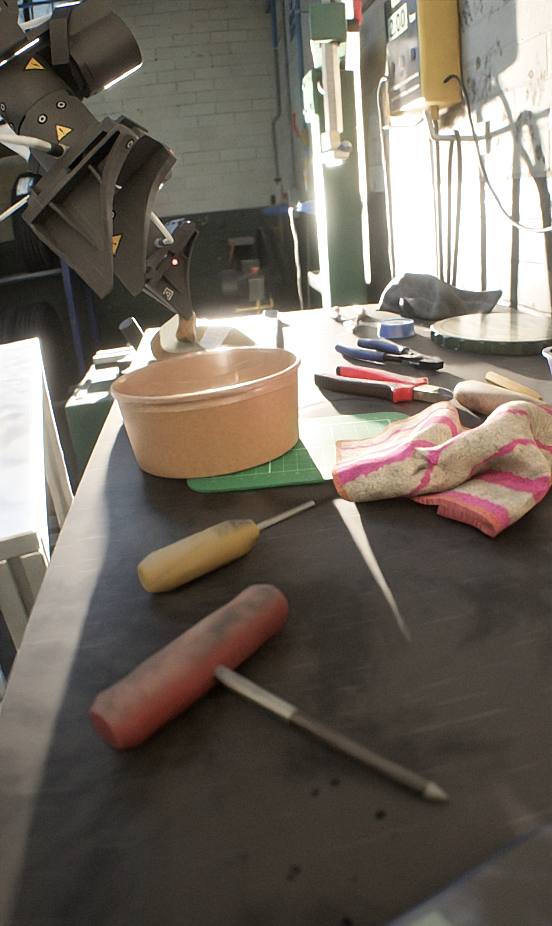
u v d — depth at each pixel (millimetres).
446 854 174
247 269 2966
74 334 3181
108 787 201
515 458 366
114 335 3823
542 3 777
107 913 155
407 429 465
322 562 337
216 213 3686
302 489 424
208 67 3320
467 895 141
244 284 2961
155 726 217
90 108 3249
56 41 394
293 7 2553
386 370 697
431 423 423
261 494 420
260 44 3331
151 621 294
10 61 412
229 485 429
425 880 166
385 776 200
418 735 222
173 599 311
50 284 3599
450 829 183
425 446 398
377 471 384
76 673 259
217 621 251
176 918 155
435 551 341
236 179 3633
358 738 222
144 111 3338
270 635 269
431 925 133
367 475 385
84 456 1737
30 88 397
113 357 1841
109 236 419
